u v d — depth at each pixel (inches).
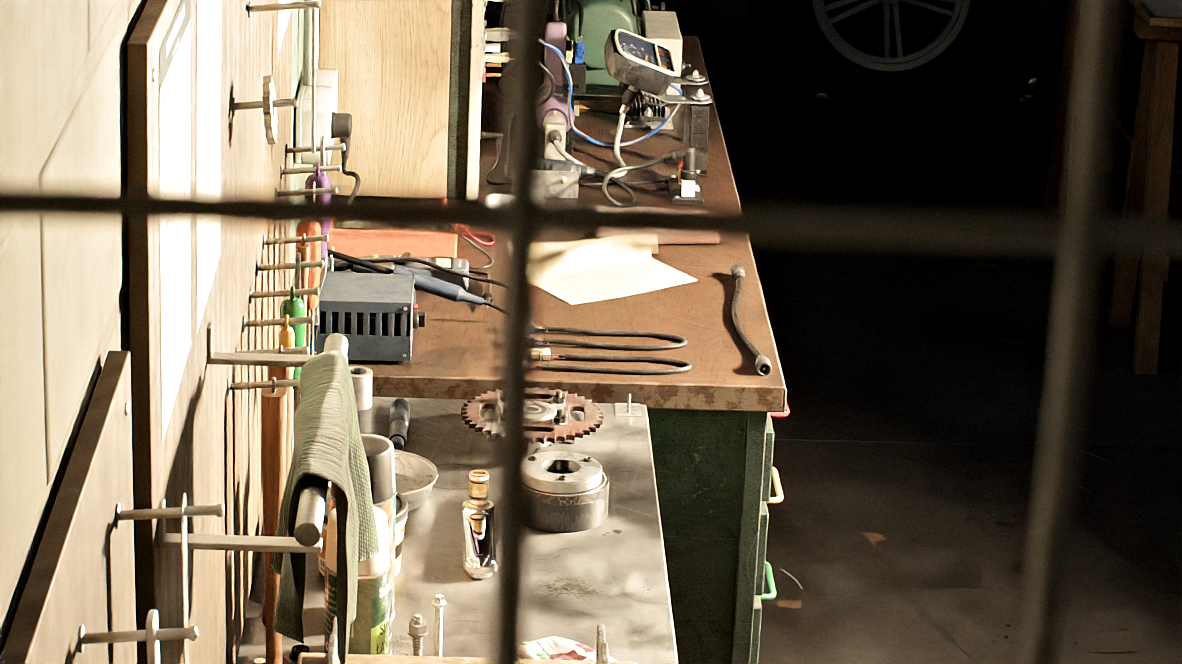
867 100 324.64
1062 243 10.56
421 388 144.91
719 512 148.45
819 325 254.62
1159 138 242.68
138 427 80.77
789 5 325.99
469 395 145.12
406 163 170.68
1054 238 10.53
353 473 94.56
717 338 151.63
